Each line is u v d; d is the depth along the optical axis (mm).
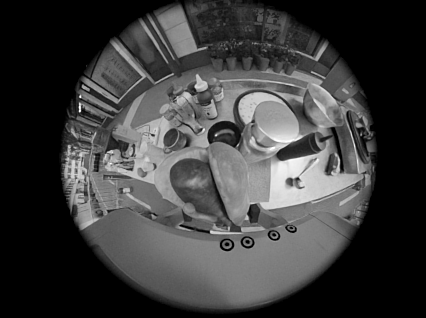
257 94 318
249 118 301
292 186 240
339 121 134
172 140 352
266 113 74
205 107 265
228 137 310
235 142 295
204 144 335
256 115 75
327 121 153
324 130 236
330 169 189
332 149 209
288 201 232
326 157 216
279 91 321
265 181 263
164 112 264
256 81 298
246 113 307
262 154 111
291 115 68
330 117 184
